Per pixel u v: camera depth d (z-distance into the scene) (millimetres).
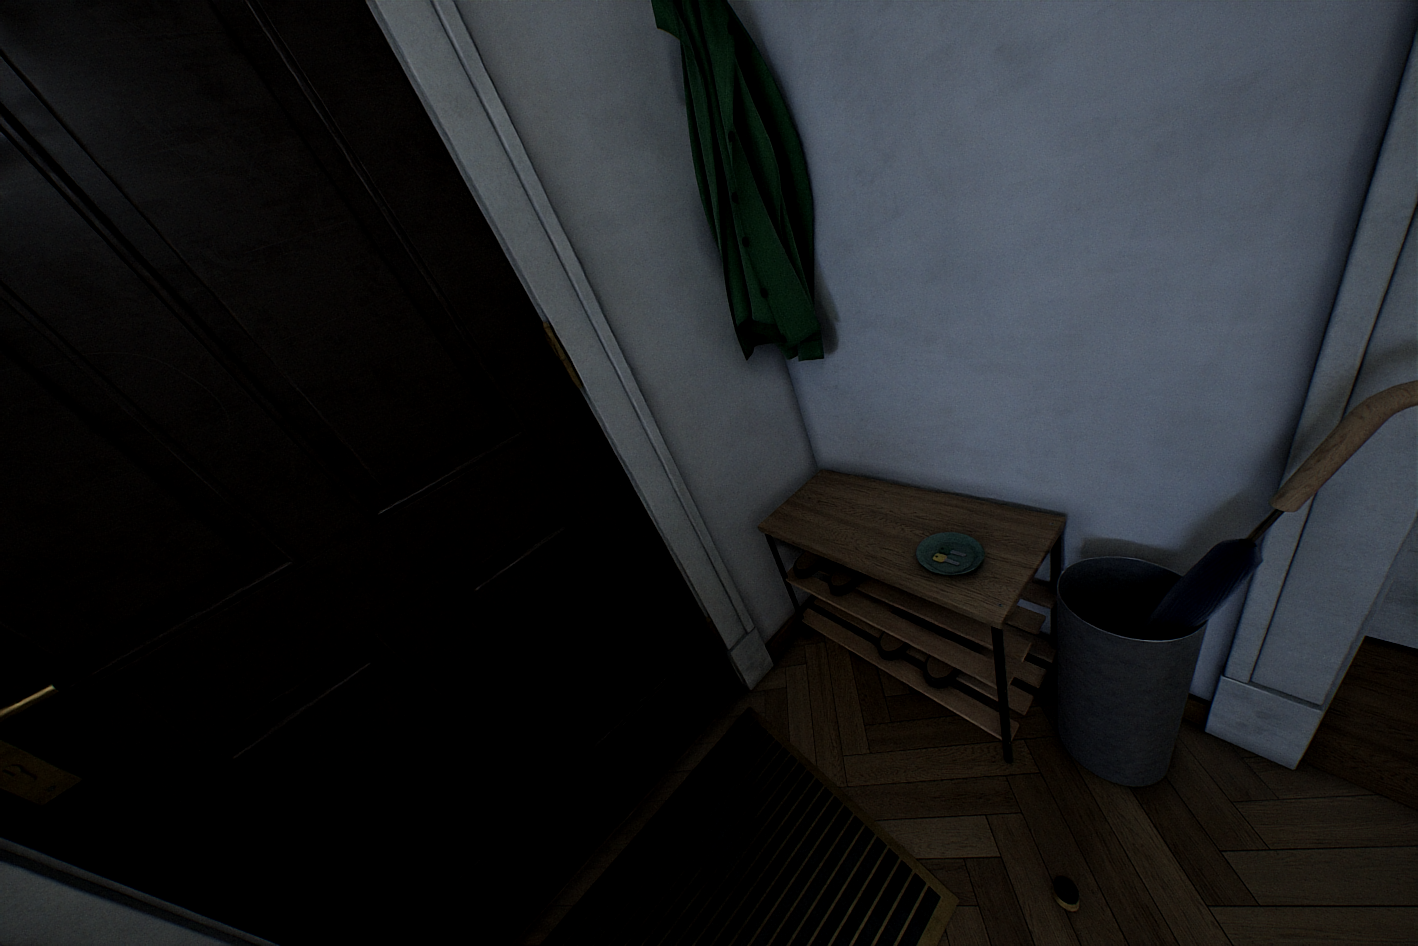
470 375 776
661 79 873
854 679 1242
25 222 482
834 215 871
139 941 625
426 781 843
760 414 1195
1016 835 850
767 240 860
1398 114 393
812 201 890
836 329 1026
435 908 897
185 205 548
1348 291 464
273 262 602
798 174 853
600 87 808
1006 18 553
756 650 1317
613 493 970
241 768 682
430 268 704
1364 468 531
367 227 660
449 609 810
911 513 1018
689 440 1068
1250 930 665
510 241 750
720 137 807
